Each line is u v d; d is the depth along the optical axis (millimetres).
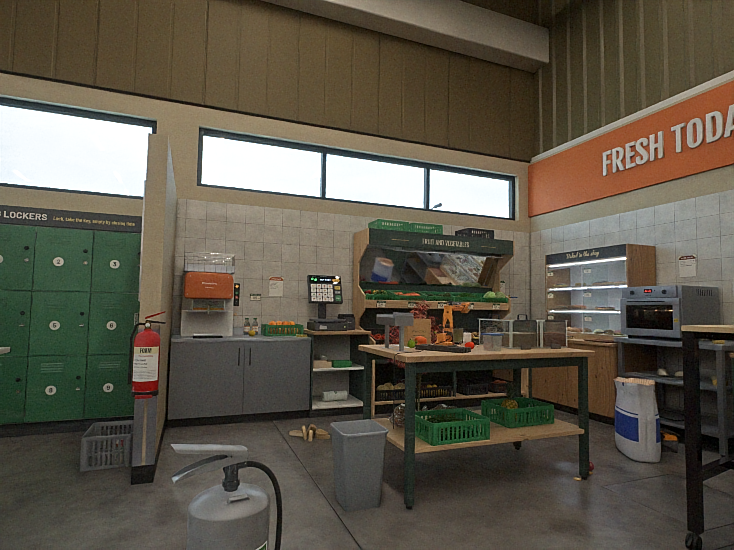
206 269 4174
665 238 4423
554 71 5966
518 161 6206
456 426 2564
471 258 5661
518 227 6145
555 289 5270
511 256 5574
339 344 5086
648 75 4721
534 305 6080
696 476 2049
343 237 5186
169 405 3891
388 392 4620
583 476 2892
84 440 2900
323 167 5214
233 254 4717
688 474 2076
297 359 4329
